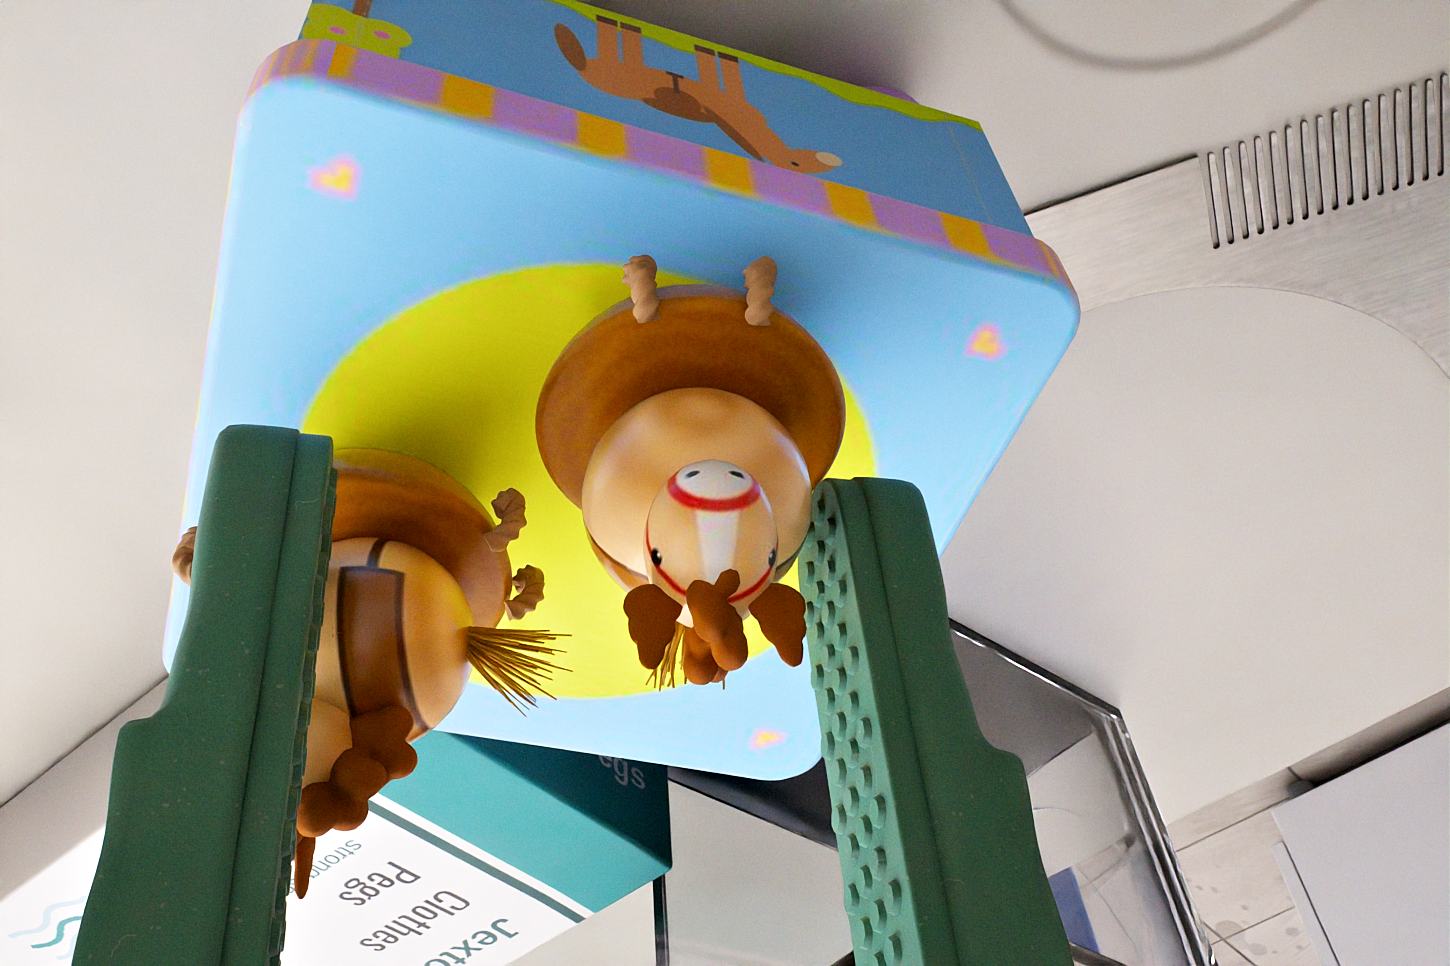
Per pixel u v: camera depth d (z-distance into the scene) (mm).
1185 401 264
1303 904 1692
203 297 234
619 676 205
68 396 245
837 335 169
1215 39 218
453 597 158
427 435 174
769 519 131
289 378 167
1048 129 226
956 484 186
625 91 174
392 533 164
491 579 170
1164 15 215
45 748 303
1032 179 231
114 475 257
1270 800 1825
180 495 261
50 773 303
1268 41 219
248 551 131
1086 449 270
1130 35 217
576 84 171
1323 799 1749
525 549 188
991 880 127
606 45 183
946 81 219
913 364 172
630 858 286
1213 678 317
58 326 236
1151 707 322
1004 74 219
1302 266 245
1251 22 217
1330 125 229
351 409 171
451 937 299
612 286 162
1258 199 237
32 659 286
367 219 154
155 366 242
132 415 249
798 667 207
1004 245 168
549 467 159
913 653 141
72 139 215
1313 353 259
